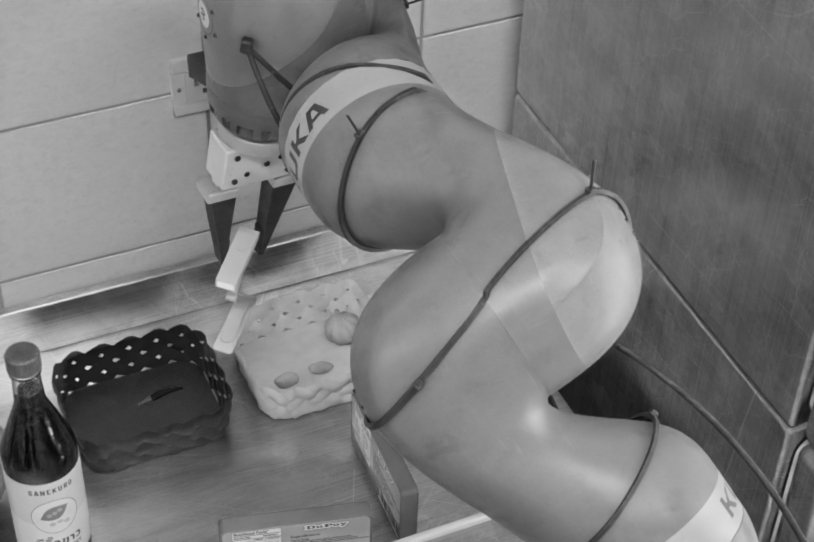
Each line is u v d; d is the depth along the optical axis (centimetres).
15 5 160.0
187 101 174.7
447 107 122.1
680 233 160.9
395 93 122.3
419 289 111.1
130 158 177.6
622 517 112.3
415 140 119.1
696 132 153.1
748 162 146.0
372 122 120.7
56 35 164.0
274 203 157.4
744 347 155.0
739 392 158.1
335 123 122.1
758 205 146.3
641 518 112.3
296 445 178.6
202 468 175.7
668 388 171.9
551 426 113.6
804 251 141.3
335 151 121.8
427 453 112.6
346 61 125.0
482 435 111.4
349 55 125.4
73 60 166.7
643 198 166.2
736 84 144.5
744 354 155.4
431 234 121.9
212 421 175.1
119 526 169.6
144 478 174.4
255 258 192.1
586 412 193.2
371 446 171.2
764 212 145.7
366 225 123.0
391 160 119.6
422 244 124.0
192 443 176.8
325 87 124.1
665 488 113.2
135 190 180.7
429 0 180.7
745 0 139.8
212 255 190.3
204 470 175.5
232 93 141.8
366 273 199.3
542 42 178.7
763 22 138.2
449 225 115.3
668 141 158.4
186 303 192.1
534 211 111.9
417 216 120.4
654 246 166.7
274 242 192.3
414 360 110.4
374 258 200.2
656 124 159.8
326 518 161.4
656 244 166.2
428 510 172.5
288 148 126.4
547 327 109.7
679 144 156.6
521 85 186.7
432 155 118.2
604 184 173.6
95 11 164.1
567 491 112.3
